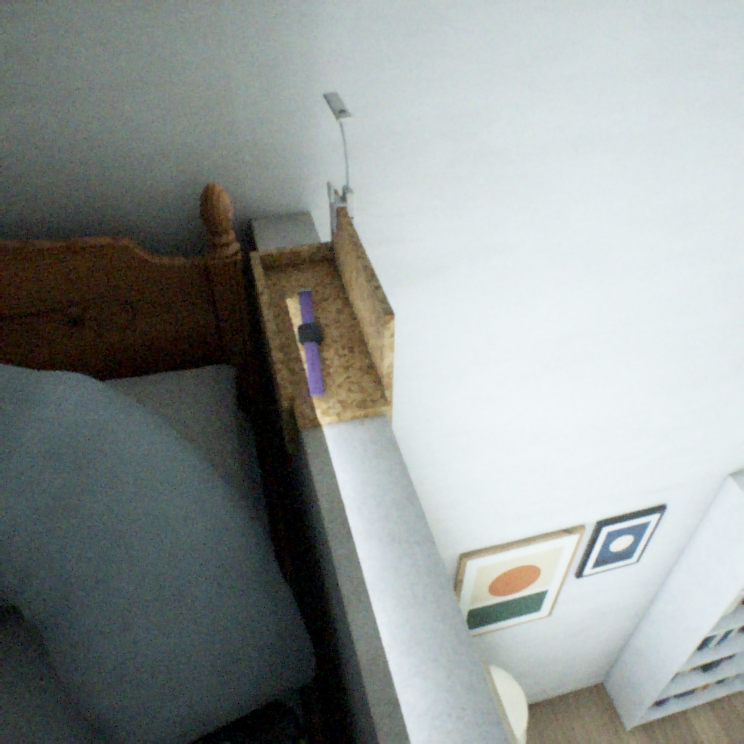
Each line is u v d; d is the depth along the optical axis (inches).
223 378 50.27
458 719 23.64
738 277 68.61
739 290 70.06
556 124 51.18
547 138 51.83
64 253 44.17
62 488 32.85
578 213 57.63
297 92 44.60
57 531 32.14
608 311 67.02
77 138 42.88
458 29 44.39
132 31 39.48
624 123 52.61
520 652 124.66
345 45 43.29
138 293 47.73
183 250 50.44
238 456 45.17
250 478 48.49
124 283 46.89
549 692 145.90
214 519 34.36
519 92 48.61
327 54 43.40
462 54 45.64
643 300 67.25
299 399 35.04
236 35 41.19
